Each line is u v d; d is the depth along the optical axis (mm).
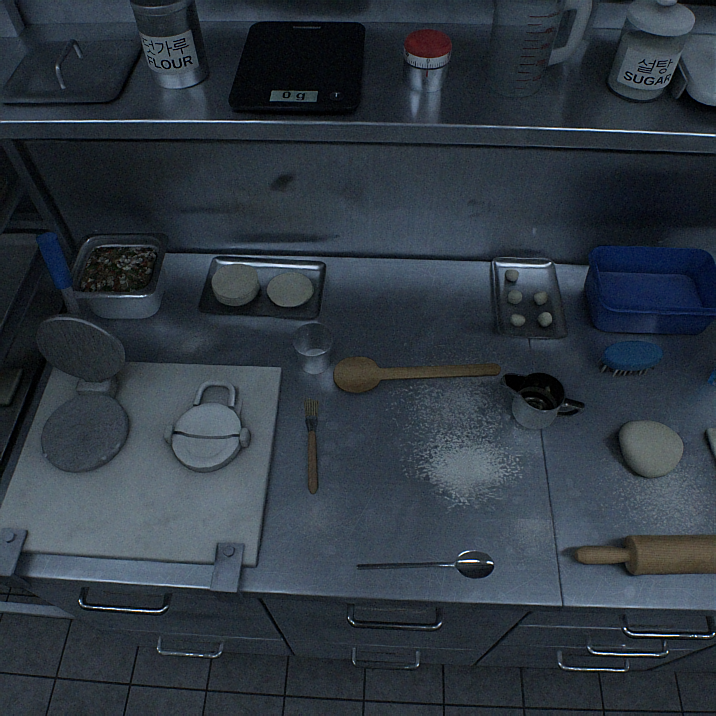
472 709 1538
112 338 967
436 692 1562
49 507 952
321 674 1591
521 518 953
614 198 1117
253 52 845
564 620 1019
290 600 990
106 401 1042
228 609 1076
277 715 1537
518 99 803
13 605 1562
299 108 770
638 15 727
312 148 1065
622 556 880
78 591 1036
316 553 928
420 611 1006
